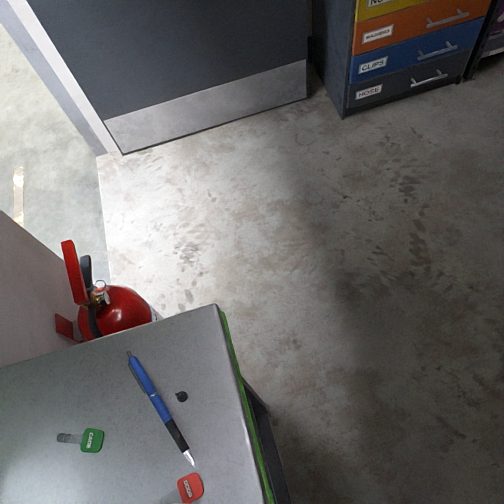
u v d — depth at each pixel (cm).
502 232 147.5
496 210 151.6
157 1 135.0
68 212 178.8
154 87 162.2
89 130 177.6
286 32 156.6
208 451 39.9
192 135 188.8
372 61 154.8
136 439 41.3
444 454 119.7
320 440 125.8
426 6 140.9
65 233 174.0
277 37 157.5
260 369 137.8
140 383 43.8
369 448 123.0
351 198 162.4
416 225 153.3
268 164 175.5
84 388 44.4
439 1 140.5
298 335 141.1
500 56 184.2
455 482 116.3
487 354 130.1
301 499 119.6
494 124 168.5
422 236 151.0
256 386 135.5
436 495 115.6
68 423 43.0
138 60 150.8
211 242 162.3
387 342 136.0
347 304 143.6
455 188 158.0
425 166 164.2
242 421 40.7
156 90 163.5
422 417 124.8
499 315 134.9
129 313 83.6
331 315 142.7
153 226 169.5
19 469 41.6
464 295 139.4
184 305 151.9
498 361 128.8
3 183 191.7
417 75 167.2
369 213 158.3
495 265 142.5
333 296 145.6
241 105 181.1
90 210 177.7
